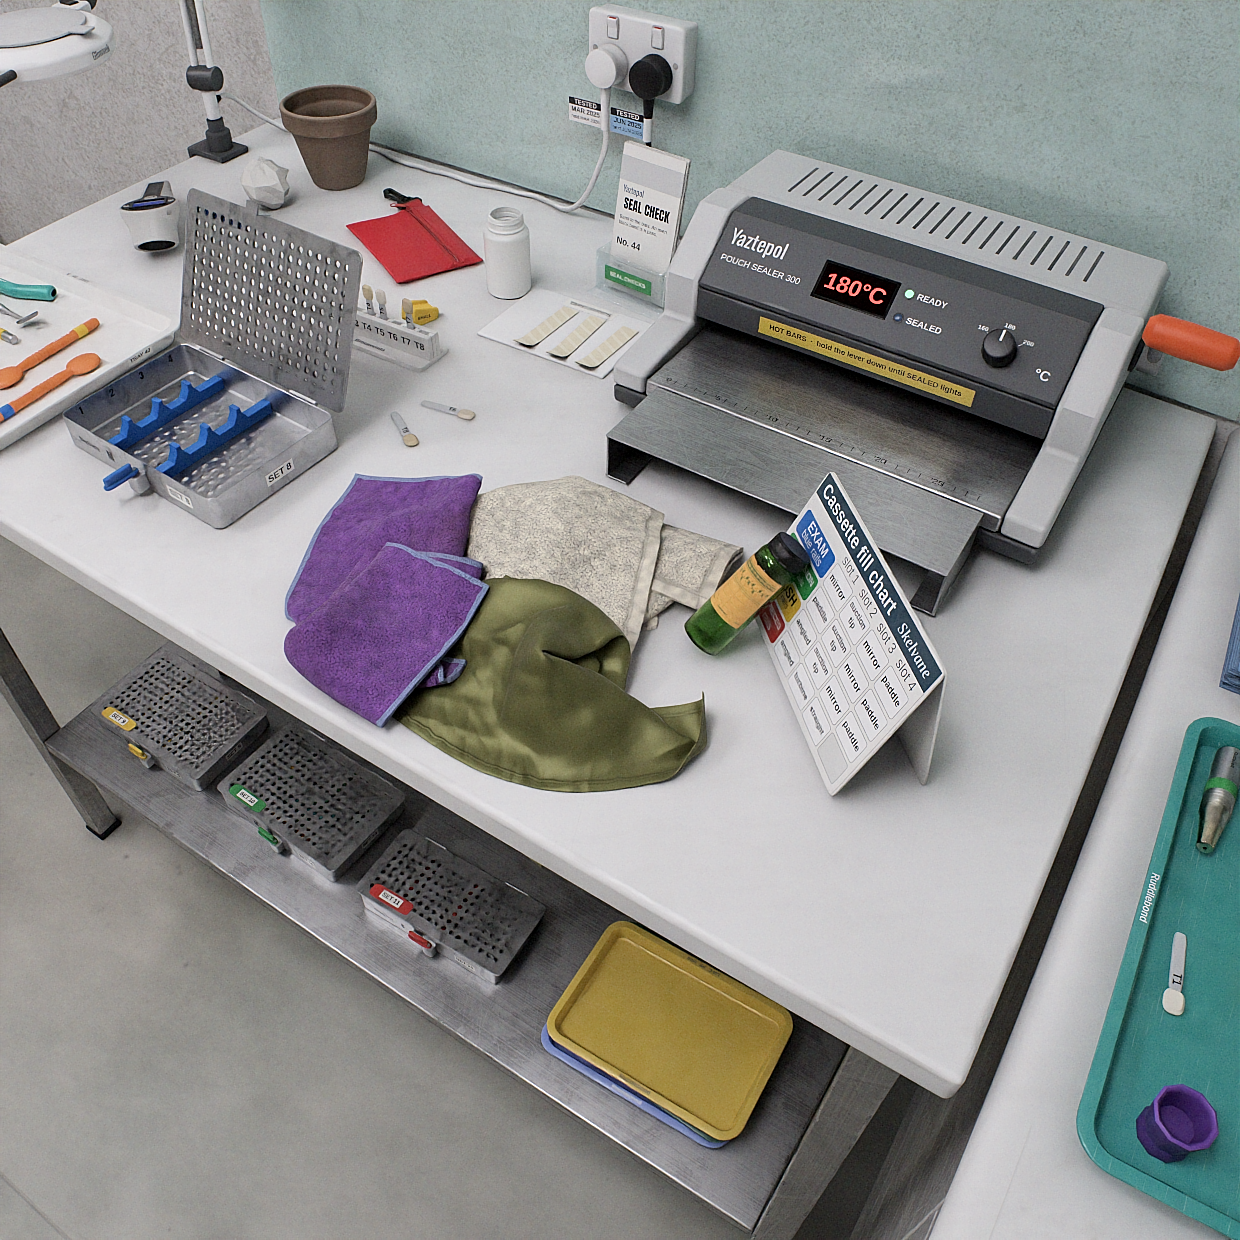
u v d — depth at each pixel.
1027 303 0.841
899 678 0.635
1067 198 0.950
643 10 1.059
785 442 0.870
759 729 0.726
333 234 1.199
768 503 0.890
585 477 0.907
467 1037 1.191
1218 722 0.711
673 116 1.118
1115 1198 0.523
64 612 1.980
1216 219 0.891
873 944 0.619
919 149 0.997
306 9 1.294
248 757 1.404
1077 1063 0.571
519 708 0.699
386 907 1.260
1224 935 0.621
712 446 0.864
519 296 1.105
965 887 0.646
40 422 0.938
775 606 0.762
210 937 1.540
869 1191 1.323
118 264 1.147
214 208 0.908
